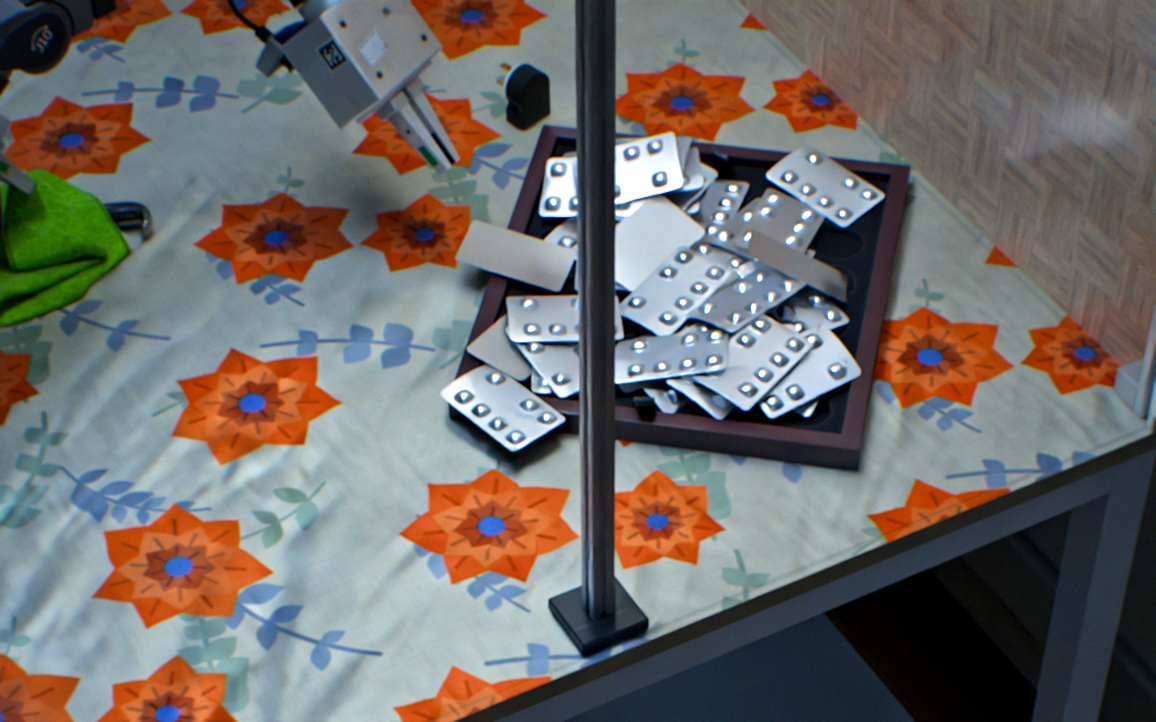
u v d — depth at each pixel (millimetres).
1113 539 2219
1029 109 2161
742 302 2172
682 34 2519
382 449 2111
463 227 2312
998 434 2120
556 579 2008
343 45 2119
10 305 2236
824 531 2043
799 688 2709
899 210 2288
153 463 2100
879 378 2169
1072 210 2159
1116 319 2160
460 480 2085
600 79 1602
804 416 2127
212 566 2019
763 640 2757
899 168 2331
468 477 2088
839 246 2280
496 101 2444
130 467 2097
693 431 2093
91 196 2317
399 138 2404
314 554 2028
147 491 2078
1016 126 2188
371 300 2242
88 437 2122
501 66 2407
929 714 2998
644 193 2257
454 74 2474
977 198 2289
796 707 2691
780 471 2091
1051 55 2102
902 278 2260
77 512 2061
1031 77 2141
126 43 2512
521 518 2055
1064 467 2093
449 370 2178
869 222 2291
